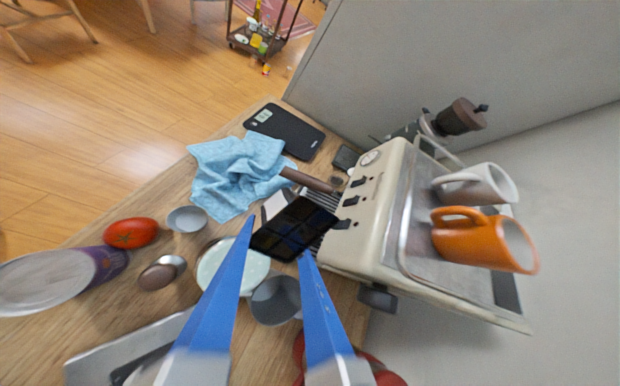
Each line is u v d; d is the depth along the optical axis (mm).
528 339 247
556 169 349
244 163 375
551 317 244
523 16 291
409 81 428
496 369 250
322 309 95
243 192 398
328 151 594
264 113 509
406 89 446
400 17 336
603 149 316
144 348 250
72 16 1229
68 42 1157
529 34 306
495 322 187
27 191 838
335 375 70
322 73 475
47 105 989
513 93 387
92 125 1047
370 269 139
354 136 643
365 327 421
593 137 338
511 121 438
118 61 1253
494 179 213
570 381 207
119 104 1153
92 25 1267
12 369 209
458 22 319
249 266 230
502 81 374
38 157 897
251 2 2273
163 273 236
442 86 416
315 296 104
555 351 226
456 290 171
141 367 230
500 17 299
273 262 384
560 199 316
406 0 314
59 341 230
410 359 327
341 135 659
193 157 392
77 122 1020
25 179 850
